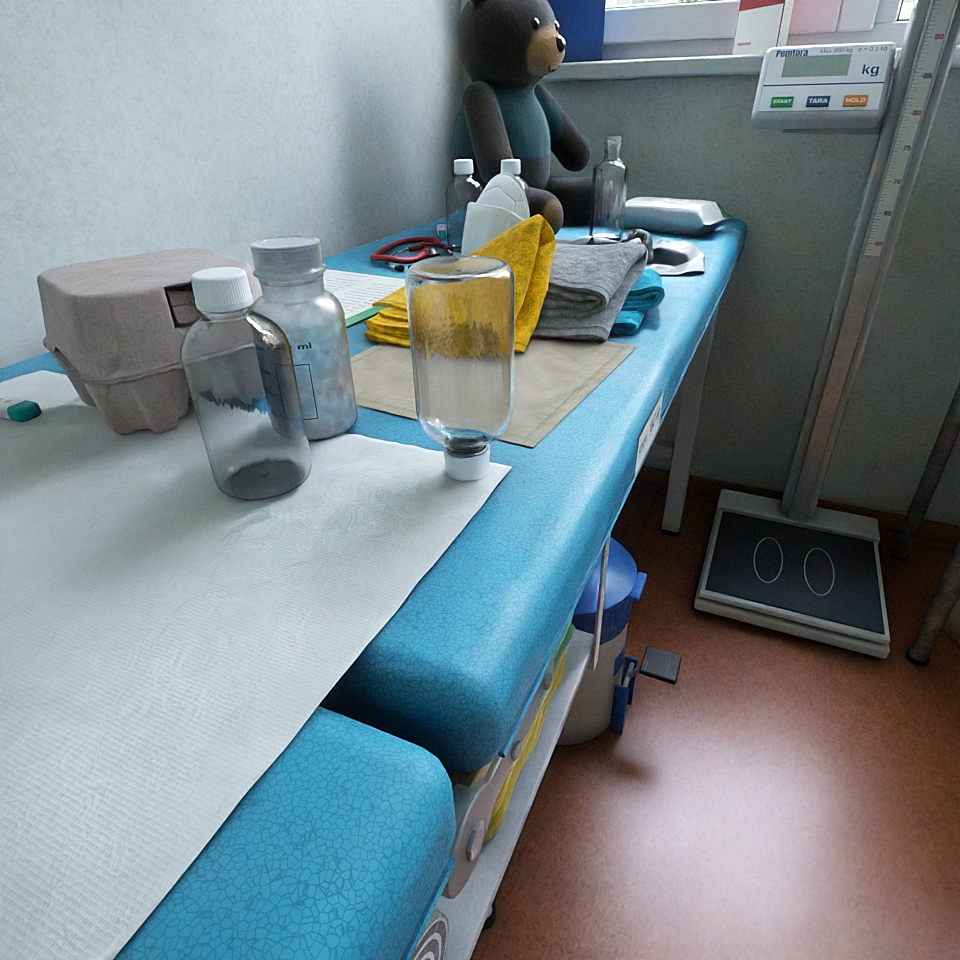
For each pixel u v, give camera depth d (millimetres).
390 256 940
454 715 271
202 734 250
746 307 1378
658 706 1071
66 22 650
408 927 222
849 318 1180
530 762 671
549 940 778
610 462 442
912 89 991
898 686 1097
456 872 286
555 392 532
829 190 1215
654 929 785
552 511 382
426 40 1237
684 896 817
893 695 1081
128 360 431
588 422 485
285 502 393
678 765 976
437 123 1333
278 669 277
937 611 1077
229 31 828
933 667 1131
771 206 1268
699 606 1240
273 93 915
